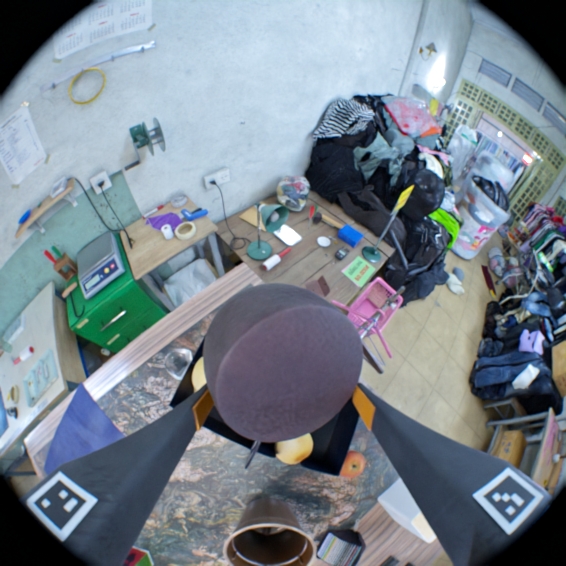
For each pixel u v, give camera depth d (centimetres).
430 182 101.1
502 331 135.9
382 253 138.2
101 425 31.6
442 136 287.7
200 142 88.4
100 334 71.7
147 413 37.1
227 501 28.3
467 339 153.2
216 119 83.5
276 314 6.6
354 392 9.4
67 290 61.6
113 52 22.2
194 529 21.8
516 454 52.6
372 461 35.6
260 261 123.9
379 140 116.8
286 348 7.0
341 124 122.4
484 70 123.8
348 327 8.0
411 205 121.3
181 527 21.3
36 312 52.4
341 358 8.1
